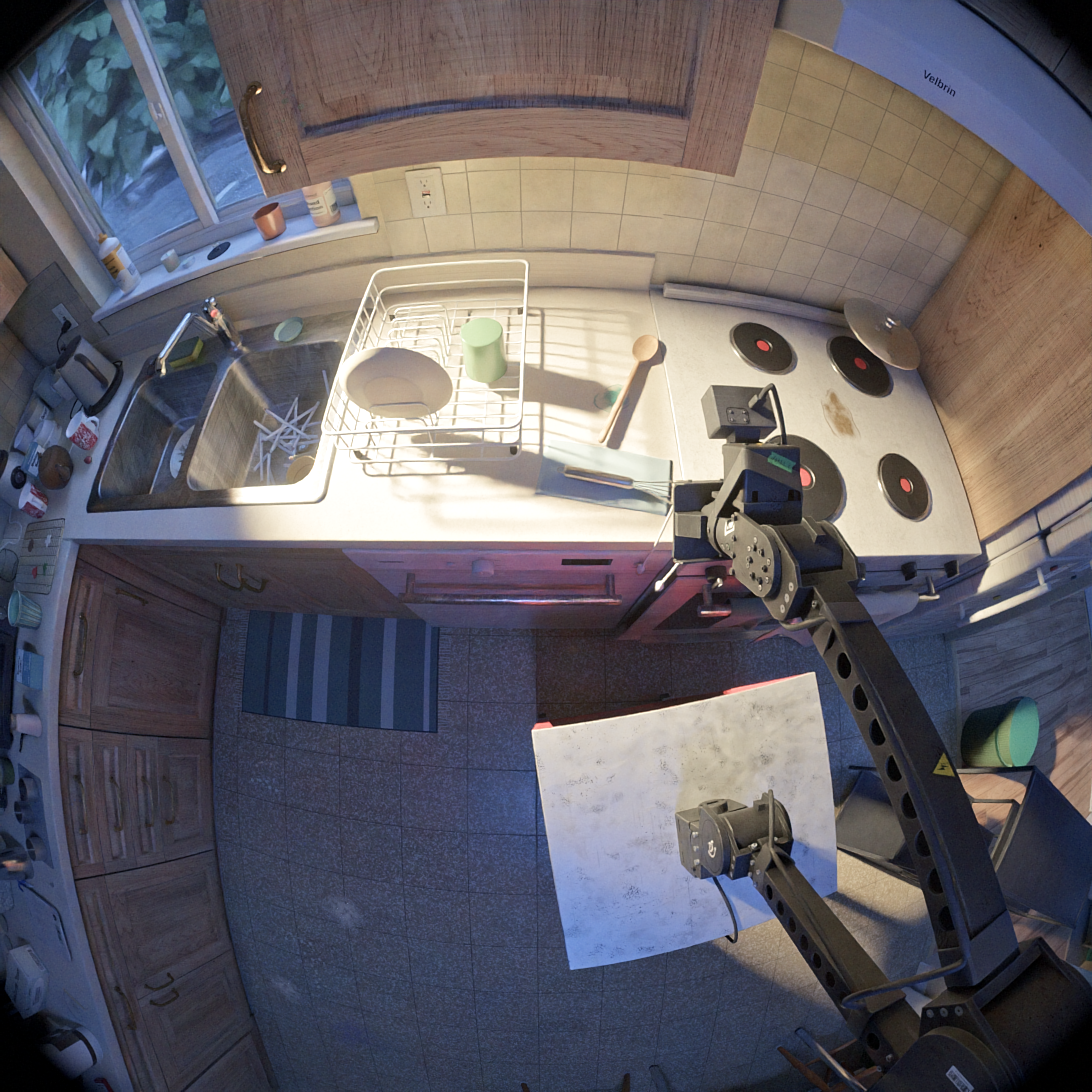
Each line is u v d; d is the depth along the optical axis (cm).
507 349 88.3
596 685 153.1
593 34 25.7
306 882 122.2
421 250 85.2
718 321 93.0
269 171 35.0
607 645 158.0
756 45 23.5
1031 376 53.6
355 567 96.7
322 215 72.9
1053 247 34.7
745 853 37.1
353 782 138.4
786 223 73.9
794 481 36.8
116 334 84.6
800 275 86.5
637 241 83.9
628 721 60.9
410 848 130.9
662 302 94.5
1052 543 54.5
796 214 71.1
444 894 125.0
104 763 74.8
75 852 49.6
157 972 54.0
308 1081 74.0
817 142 53.3
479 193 72.8
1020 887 42.4
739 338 90.3
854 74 35.6
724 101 31.8
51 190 36.4
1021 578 69.1
